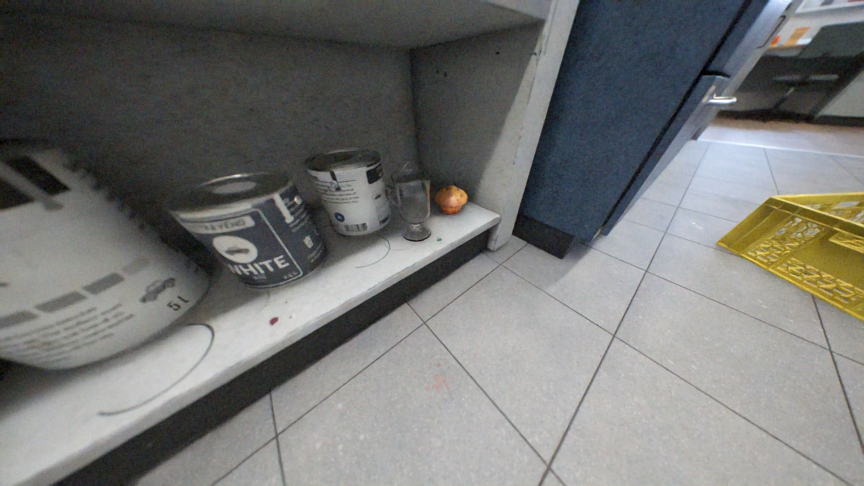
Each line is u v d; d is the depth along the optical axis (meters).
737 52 0.307
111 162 0.330
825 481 0.269
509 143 0.430
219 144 0.395
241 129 0.404
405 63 0.537
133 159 0.341
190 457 0.294
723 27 0.271
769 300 0.492
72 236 0.212
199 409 0.279
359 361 0.393
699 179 1.104
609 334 0.430
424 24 0.312
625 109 0.371
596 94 0.391
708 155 1.459
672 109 0.331
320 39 0.400
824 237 0.488
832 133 2.005
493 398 0.345
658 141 0.386
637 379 0.364
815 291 0.503
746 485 0.267
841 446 0.295
